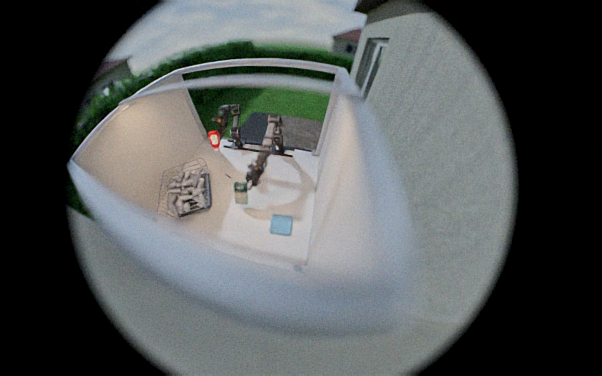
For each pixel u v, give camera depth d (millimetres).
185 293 272
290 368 116
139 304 120
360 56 1647
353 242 274
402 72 663
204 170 1069
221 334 168
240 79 345
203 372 64
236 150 1290
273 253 815
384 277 109
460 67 220
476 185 236
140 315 98
